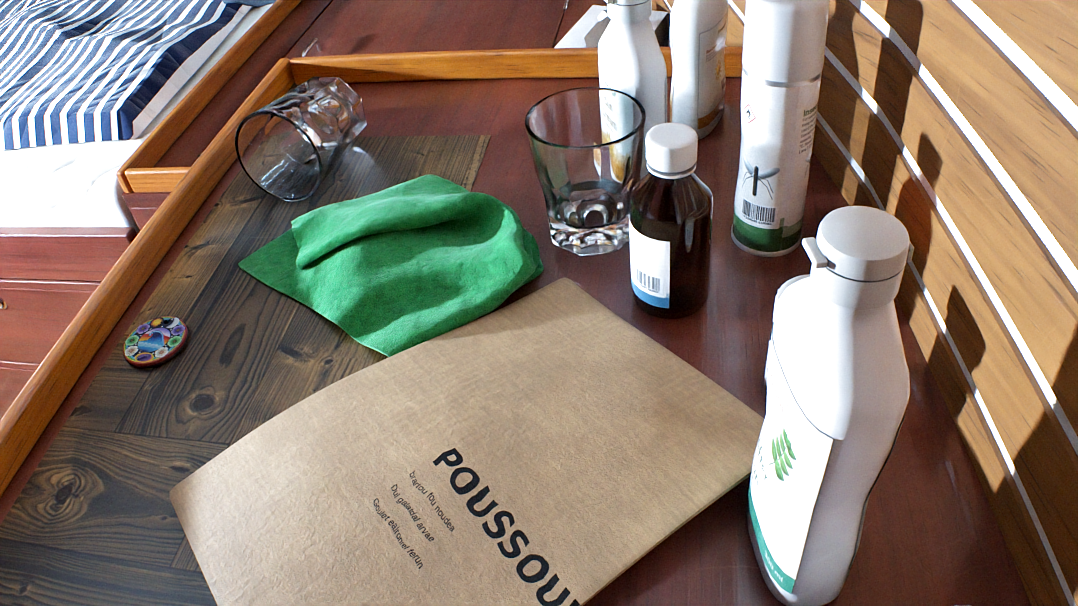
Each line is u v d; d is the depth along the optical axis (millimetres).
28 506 466
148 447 494
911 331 511
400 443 447
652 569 408
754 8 468
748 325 529
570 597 383
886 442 292
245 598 404
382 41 1297
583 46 1056
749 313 537
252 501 440
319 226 619
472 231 607
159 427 506
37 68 1278
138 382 538
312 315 573
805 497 325
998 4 361
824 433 292
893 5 489
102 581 424
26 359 1333
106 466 485
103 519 455
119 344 569
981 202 402
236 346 556
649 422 444
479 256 568
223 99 1205
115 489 471
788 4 455
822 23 466
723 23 651
